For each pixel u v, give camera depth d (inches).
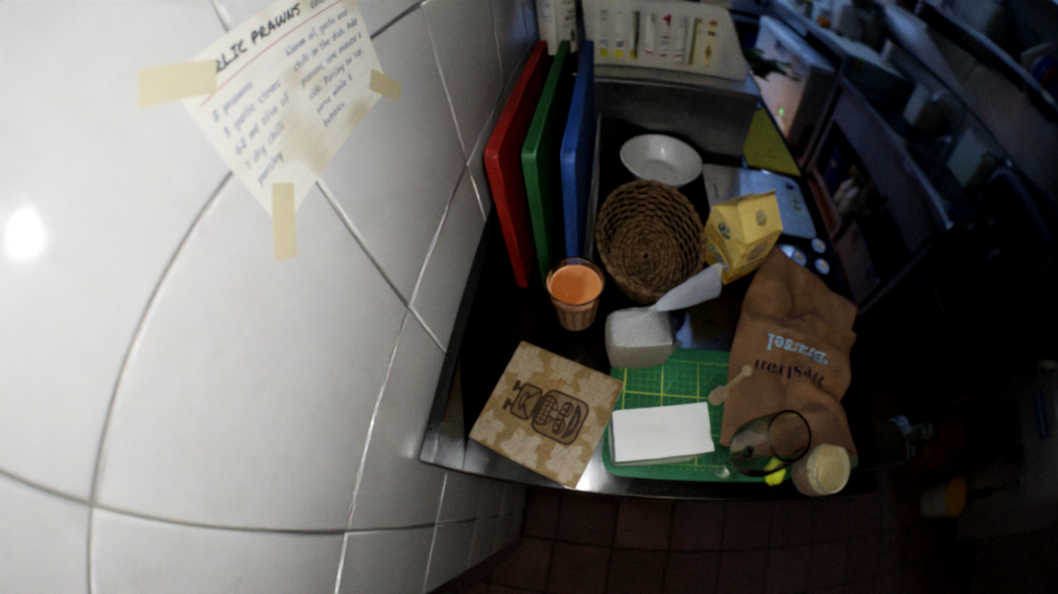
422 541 14.32
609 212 24.27
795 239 21.95
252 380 5.93
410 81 10.10
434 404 14.86
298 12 4.84
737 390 17.03
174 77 2.87
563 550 44.32
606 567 42.52
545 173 15.26
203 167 4.14
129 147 2.57
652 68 21.71
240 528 5.19
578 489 16.23
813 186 73.05
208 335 4.80
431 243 13.77
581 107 14.25
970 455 30.50
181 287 4.14
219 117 4.11
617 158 27.09
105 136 2.07
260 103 4.92
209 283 4.75
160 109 2.90
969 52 20.85
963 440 32.14
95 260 2.41
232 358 5.40
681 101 22.00
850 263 56.86
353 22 6.60
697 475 15.74
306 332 7.57
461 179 15.80
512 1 18.09
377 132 9.12
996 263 18.62
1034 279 12.67
